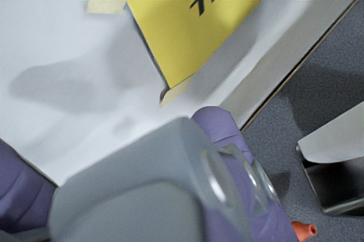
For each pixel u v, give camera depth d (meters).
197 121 0.115
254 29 0.309
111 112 0.182
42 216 0.076
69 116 0.149
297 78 0.352
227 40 0.264
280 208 0.101
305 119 0.340
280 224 0.093
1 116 0.113
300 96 0.347
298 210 0.320
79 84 0.138
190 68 0.225
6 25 0.090
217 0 0.182
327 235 0.311
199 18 0.179
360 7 0.362
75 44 0.118
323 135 0.190
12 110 0.116
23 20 0.093
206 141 0.051
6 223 0.071
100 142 0.199
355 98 0.339
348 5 1.050
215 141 0.111
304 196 0.322
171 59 0.187
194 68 0.232
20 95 0.114
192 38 0.190
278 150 0.336
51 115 0.137
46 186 0.081
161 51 0.169
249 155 0.111
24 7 0.091
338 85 0.344
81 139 0.175
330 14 0.790
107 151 0.219
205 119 0.114
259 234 0.086
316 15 0.597
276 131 0.341
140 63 0.169
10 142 0.128
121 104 0.185
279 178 0.329
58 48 0.113
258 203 0.074
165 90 0.227
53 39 0.108
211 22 0.197
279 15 0.353
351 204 0.309
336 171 0.321
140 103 0.207
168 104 0.255
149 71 0.184
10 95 0.110
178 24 0.163
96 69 0.140
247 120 1.005
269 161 0.335
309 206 0.319
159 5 0.137
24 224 0.073
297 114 0.343
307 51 1.020
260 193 0.081
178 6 0.151
